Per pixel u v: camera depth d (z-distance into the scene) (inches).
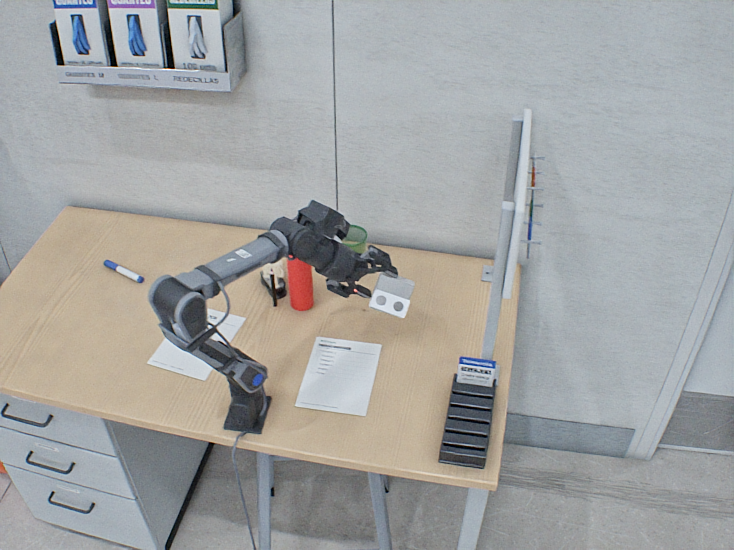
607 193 69.42
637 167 66.93
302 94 69.48
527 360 85.47
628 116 63.91
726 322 78.47
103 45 65.72
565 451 94.22
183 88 66.45
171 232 79.97
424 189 73.58
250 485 90.36
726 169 64.80
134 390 62.91
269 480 66.72
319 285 73.49
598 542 83.65
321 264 58.88
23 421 64.92
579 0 58.20
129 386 63.24
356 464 57.87
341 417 61.09
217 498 88.74
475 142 69.06
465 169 71.15
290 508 87.92
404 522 86.53
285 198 77.74
